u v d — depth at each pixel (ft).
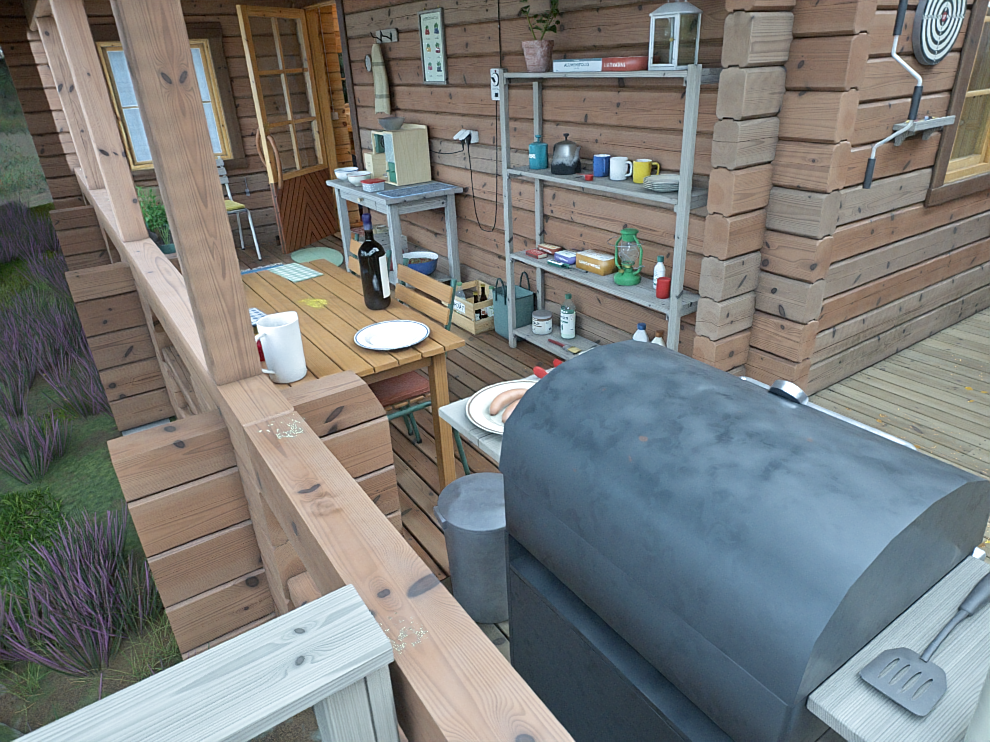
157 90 4.157
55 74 12.911
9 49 15.982
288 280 9.287
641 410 3.527
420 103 14.499
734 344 8.719
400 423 10.204
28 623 7.236
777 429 3.221
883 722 2.491
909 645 2.800
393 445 9.625
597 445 3.474
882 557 2.539
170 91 4.198
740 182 7.647
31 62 16.293
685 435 3.287
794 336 8.299
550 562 3.888
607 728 3.873
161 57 4.110
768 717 2.690
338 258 18.861
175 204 4.436
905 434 9.278
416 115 14.798
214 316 4.833
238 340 4.994
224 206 4.622
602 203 10.546
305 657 2.325
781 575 2.615
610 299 11.042
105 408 10.793
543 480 3.719
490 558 6.100
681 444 3.252
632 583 3.238
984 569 3.176
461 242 14.769
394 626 2.816
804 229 7.784
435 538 7.718
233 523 5.491
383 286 7.887
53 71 12.878
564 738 2.322
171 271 7.972
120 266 9.617
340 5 16.329
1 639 6.390
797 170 7.652
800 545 2.640
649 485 3.171
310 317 7.888
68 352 13.453
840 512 2.687
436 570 7.237
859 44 6.853
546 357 12.163
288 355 6.161
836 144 7.270
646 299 9.310
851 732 2.475
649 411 3.501
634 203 10.031
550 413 3.788
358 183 14.487
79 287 9.327
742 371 9.053
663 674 3.235
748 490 2.918
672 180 8.878
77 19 8.316
